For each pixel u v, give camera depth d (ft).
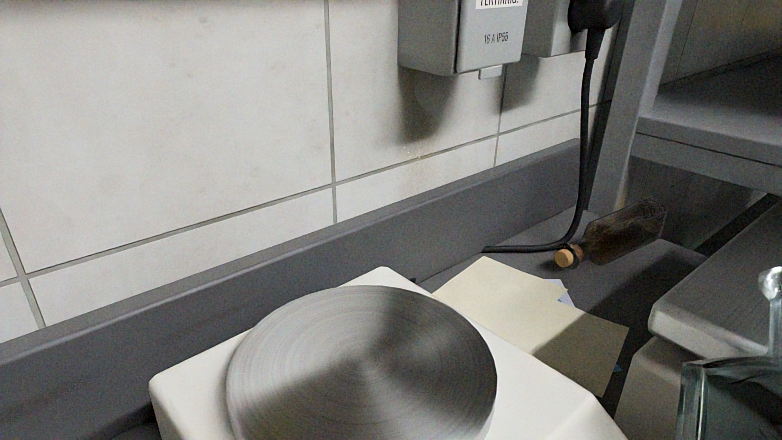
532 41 1.399
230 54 0.985
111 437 0.981
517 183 1.607
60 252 0.916
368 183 1.351
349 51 1.160
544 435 0.707
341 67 1.162
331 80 1.157
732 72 2.600
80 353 0.880
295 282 1.142
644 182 2.647
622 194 2.052
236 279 1.034
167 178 0.992
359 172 1.316
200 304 1.000
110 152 0.909
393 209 1.301
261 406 0.695
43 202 0.870
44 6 0.778
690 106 1.999
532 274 1.514
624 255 1.621
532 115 1.744
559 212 1.872
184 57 0.932
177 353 1.007
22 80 0.792
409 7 1.178
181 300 0.969
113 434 0.981
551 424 0.724
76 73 0.834
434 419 0.679
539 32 1.376
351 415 0.683
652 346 0.846
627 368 1.174
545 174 1.702
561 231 1.757
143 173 0.959
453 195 1.410
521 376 0.805
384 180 1.387
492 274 1.504
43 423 0.884
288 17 1.035
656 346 0.845
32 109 0.813
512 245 1.619
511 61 1.235
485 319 1.306
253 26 0.994
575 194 1.902
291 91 1.100
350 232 1.201
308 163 1.199
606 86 2.009
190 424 0.715
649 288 1.460
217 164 1.049
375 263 1.299
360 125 1.261
